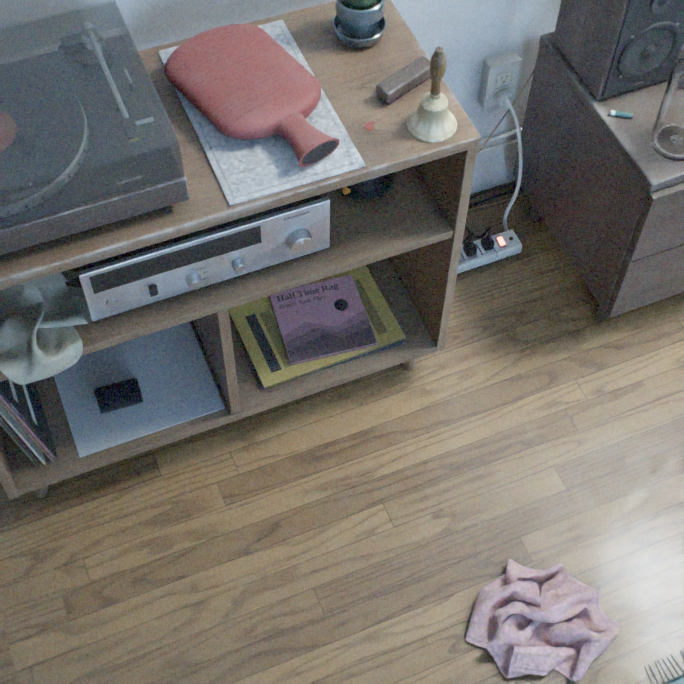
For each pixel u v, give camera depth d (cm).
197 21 198.6
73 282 191.1
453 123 179.6
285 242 189.2
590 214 230.5
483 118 252.6
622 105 215.5
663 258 226.0
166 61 181.4
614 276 229.3
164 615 210.5
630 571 217.8
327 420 234.9
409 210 202.0
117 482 225.6
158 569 215.5
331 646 208.0
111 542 218.4
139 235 166.4
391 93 180.6
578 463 230.8
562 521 223.4
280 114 174.5
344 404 237.2
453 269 209.0
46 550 217.1
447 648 208.4
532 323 250.2
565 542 220.9
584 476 229.1
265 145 176.7
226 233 181.1
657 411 238.2
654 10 199.9
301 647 207.7
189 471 227.4
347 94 184.1
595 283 238.3
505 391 240.0
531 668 204.1
